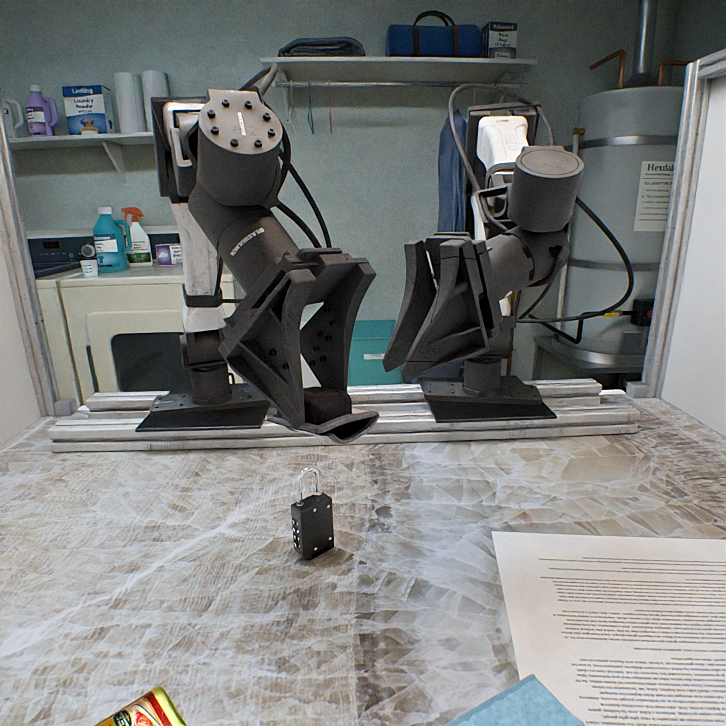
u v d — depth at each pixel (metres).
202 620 0.440
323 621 0.439
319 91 2.382
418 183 2.549
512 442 0.774
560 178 0.384
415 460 0.724
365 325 2.737
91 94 2.185
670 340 0.902
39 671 0.384
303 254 0.343
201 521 0.586
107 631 0.426
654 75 2.438
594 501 0.612
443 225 2.396
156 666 0.392
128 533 0.563
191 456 0.743
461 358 0.420
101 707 0.356
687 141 0.791
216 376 0.788
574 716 0.335
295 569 0.505
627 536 0.544
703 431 0.794
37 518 0.589
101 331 1.861
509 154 0.560
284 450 0.760
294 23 2.279
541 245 0.441
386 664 0.395
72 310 1.864
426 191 2.564
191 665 0.394
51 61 2.259
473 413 0.773
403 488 0.652
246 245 0.367
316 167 2.494
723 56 0.697
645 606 0.444
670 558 0.505
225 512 0.603
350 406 0.402
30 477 0.683
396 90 2.401
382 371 2.432
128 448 0.759
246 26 2.270
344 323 0.401
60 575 0.494
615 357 2.286
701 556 0.506
